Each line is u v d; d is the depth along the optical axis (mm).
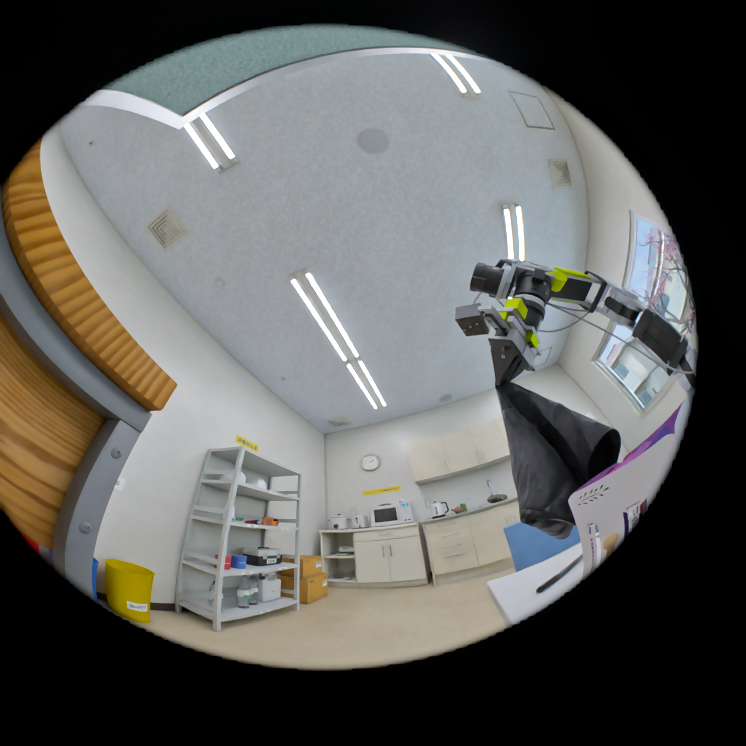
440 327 2201
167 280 1750
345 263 1731
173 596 517
